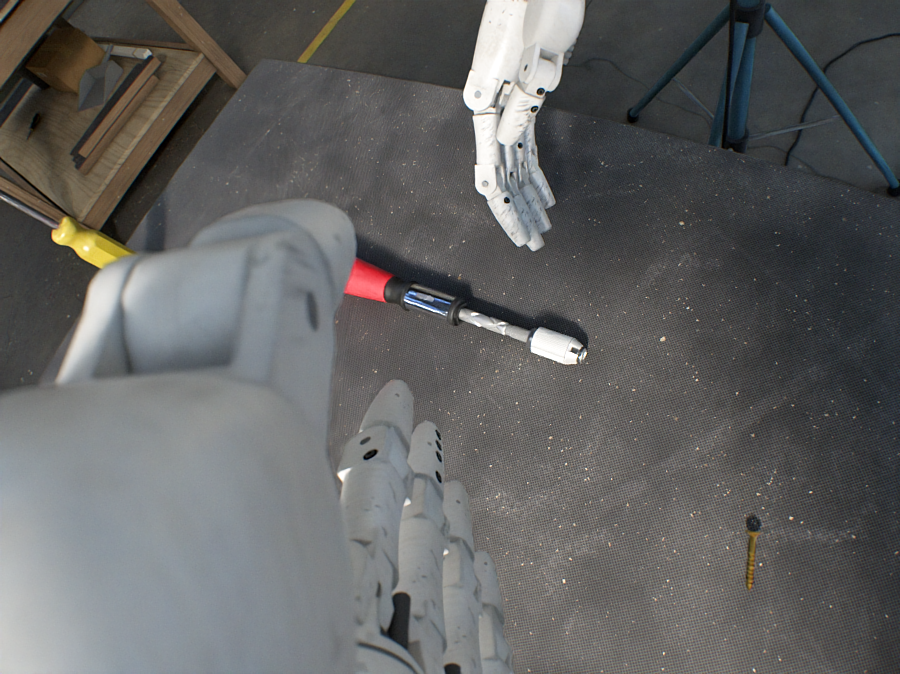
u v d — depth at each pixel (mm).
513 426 318
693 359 291
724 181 321
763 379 272
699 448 273
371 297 375
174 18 1790
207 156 560
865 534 227
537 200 306
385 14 1914
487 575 151
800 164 1098
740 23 668
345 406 369
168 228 538
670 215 327
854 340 259
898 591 212
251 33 2283
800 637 223
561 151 378
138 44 2320
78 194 1915
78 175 1982
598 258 336
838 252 278
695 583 250
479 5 1721
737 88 797
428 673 71
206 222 514
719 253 306
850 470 240
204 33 1903
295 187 478
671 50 1346
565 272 341
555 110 394
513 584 284
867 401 247
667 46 1356
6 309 2291
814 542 235
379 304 390
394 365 366
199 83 1996
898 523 223
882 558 220
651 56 1364
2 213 2759
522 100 215
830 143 1086
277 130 524
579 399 308
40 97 2618
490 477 312
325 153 480
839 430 248
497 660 123
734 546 249
